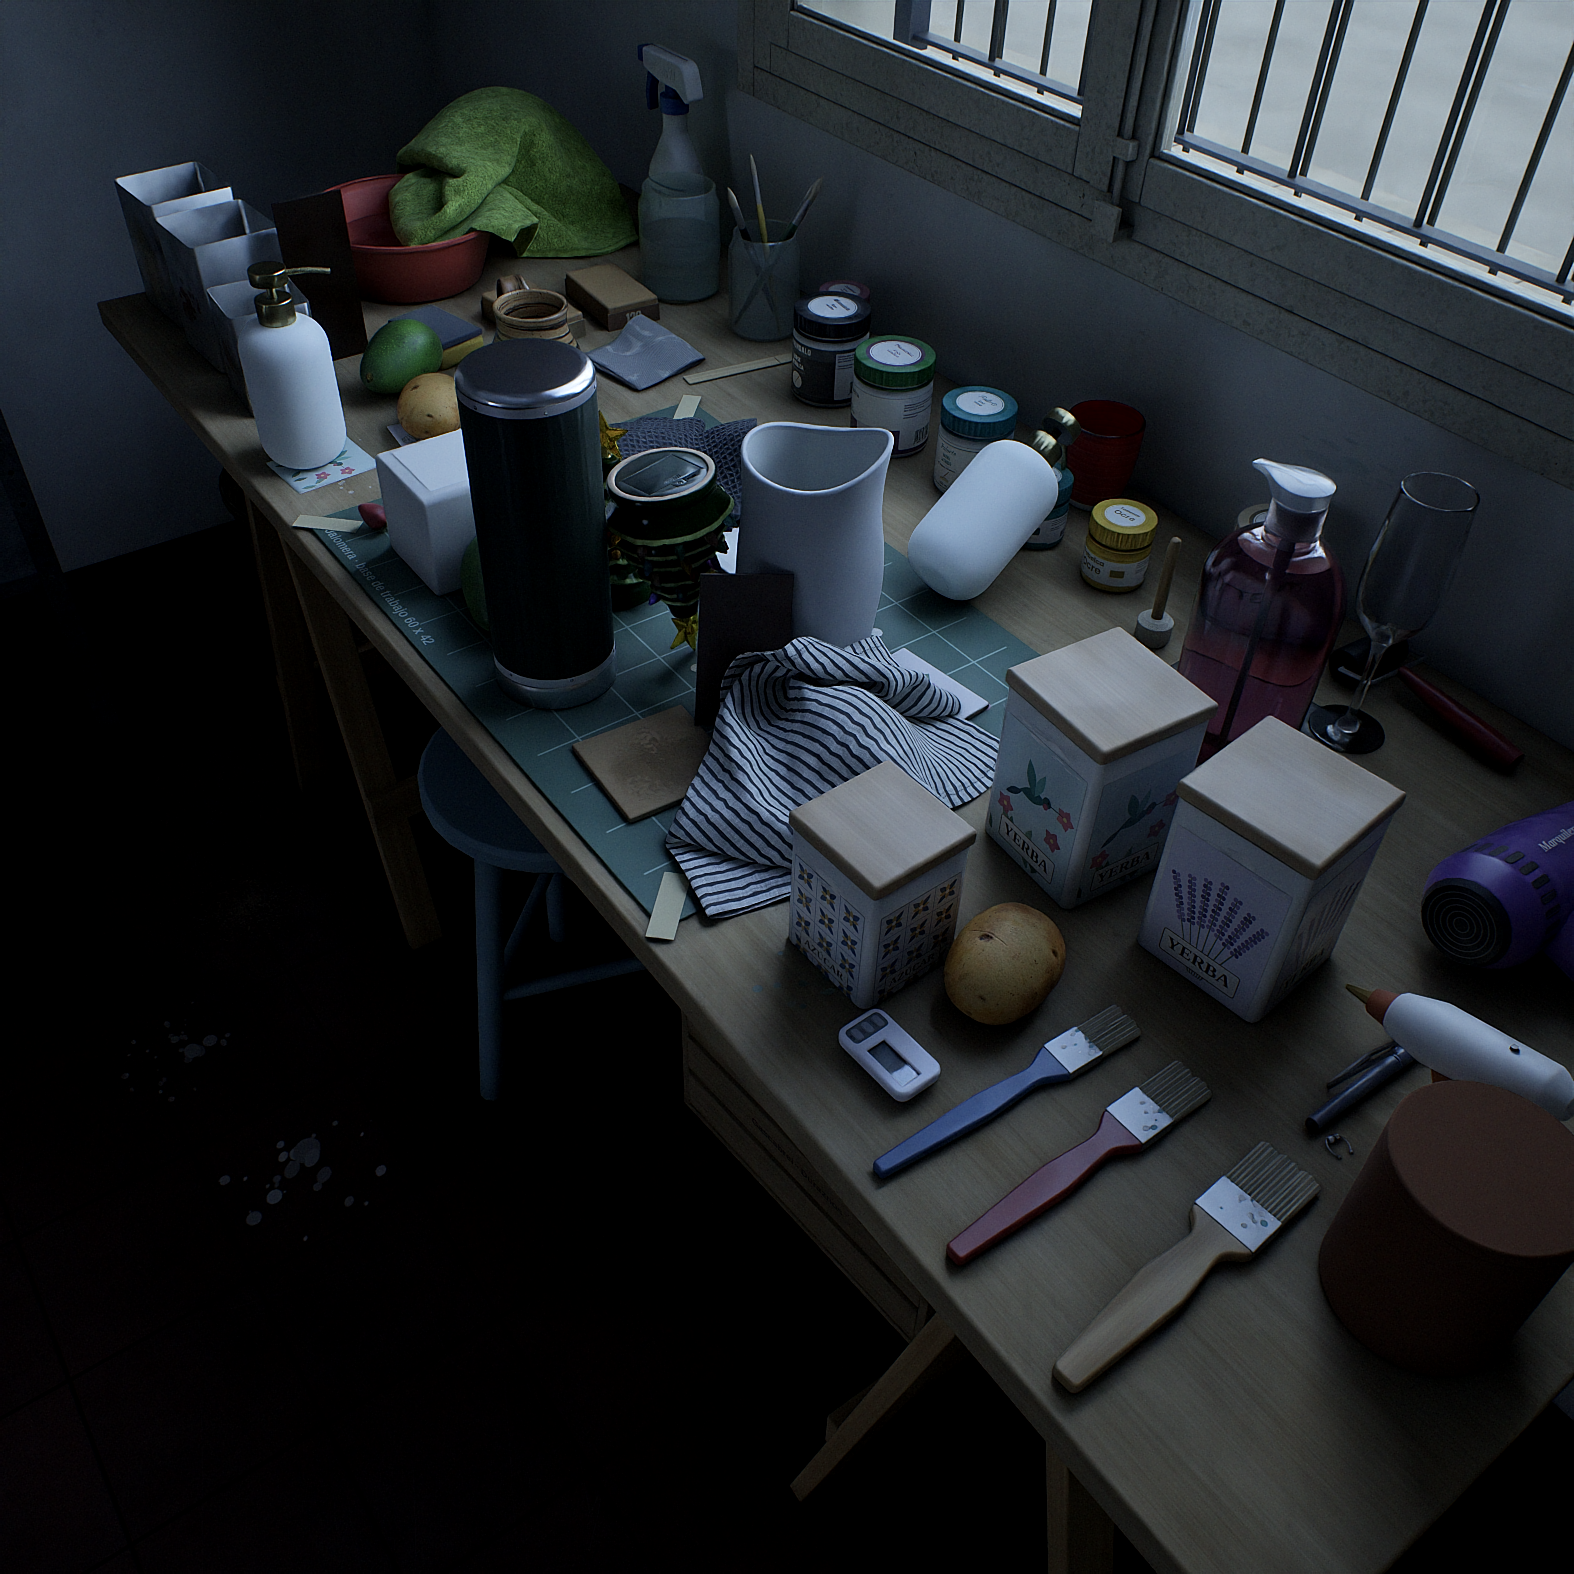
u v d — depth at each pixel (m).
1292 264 1.140
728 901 0.960
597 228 1.787
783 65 1.567
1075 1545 0.938
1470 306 1.034
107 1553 1.377
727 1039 0.886
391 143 2.319
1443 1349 0.717
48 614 2.407
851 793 0.879
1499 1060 0.766
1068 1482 0.894
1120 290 1.319
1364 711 1.138
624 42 1.823
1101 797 0.899
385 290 1.613
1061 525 1.286
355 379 1.500
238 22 2.086
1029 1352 0.742
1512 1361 0.745
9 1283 1.576
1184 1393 0.728
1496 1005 0.921
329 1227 1.636
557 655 1.074
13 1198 1.652
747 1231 1.646
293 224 1.422
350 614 1.232
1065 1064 0.866
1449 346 1.068
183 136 2.129
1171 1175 0.822
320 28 2.157
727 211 1.783
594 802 1.033
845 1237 1.563
